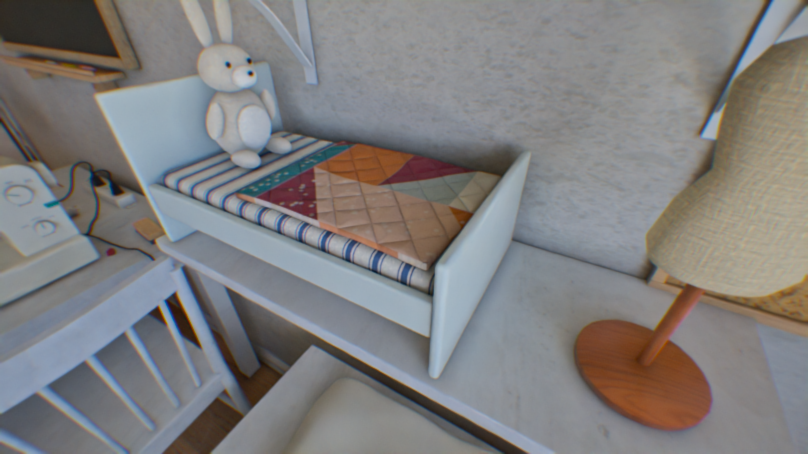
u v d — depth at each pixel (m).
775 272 0.214
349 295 0.340
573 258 0.487
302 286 0.443
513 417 0.304
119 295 0.598
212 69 0.413
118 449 0.731
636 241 0.430
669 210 0.243
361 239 0.328
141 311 0.641
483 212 0.306
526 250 0.499
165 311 0.692
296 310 0.409
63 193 1.181
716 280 0.229
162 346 1.000
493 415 0.306
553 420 0.302
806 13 0.224
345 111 0.560
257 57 0.598
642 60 0.337
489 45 0.400
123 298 0.605
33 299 0.770
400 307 0.305
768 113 0.180
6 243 0.815
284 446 0.771
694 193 0.227
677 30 0.313
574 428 0.296
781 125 0.179
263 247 0.381
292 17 0.518
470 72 0.427
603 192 0.420
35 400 0.870
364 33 0.472
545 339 0.372
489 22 0.388
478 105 0.443
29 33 0.976
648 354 0.314
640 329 0.361
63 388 0.896
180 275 0.695
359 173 0.448
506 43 0.390
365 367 1.026
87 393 0.884
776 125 0.180
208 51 0.412
